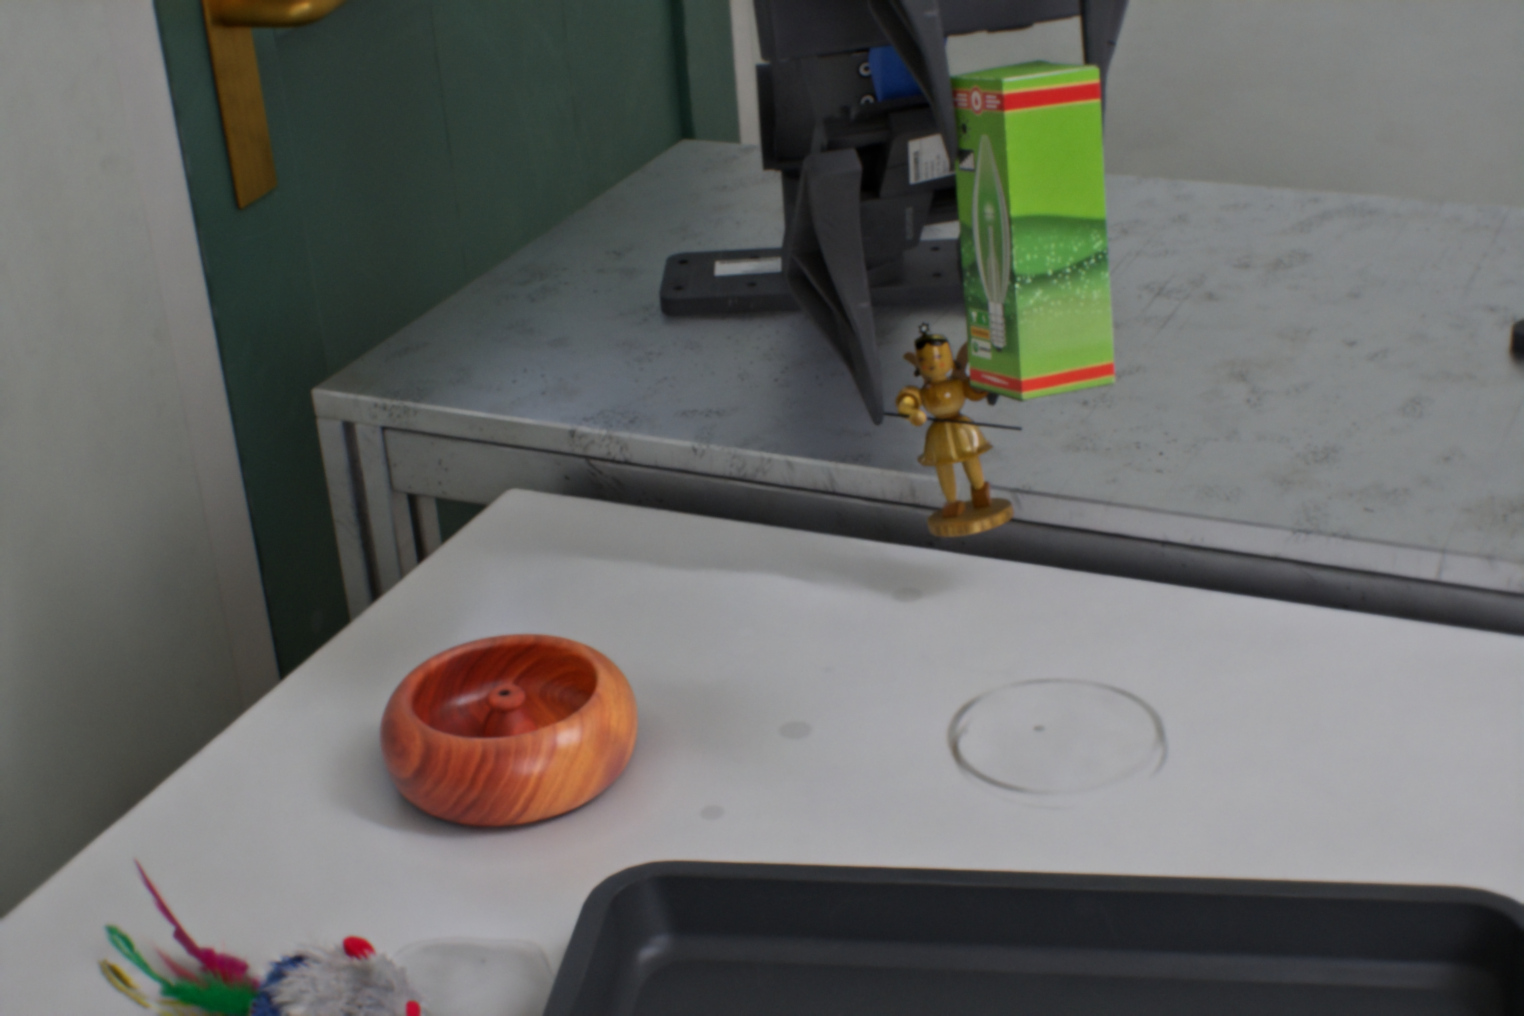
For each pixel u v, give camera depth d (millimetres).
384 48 1501
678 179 1463
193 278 1293
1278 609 987
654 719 943
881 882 781
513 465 1169
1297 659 950
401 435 1193
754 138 2156
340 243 1469
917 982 776
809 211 955
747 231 1370
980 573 1033
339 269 1471
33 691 1187
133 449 1252
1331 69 2089
